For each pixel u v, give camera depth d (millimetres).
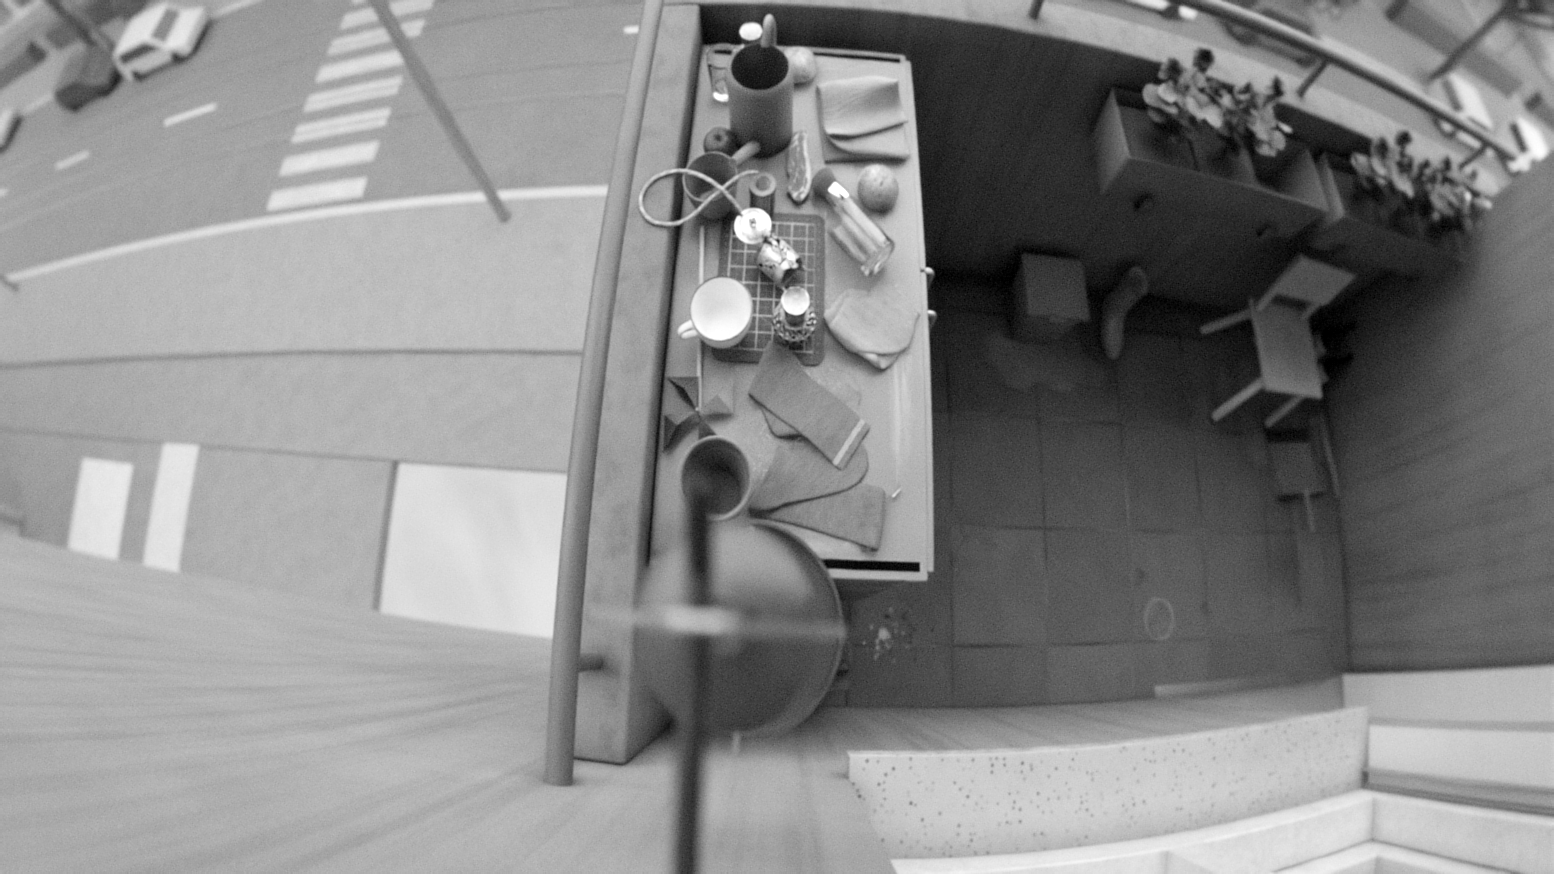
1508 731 451
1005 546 1665
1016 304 1717
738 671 226
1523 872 353
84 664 525
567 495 680
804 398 897
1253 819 694
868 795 740
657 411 896
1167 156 1067
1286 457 1705
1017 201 1493
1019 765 743
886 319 921
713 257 963
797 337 888
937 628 1617
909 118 1027
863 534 851
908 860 713
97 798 251
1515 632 898
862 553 853
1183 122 970
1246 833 653
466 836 415
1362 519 1533
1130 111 1093
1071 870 658
